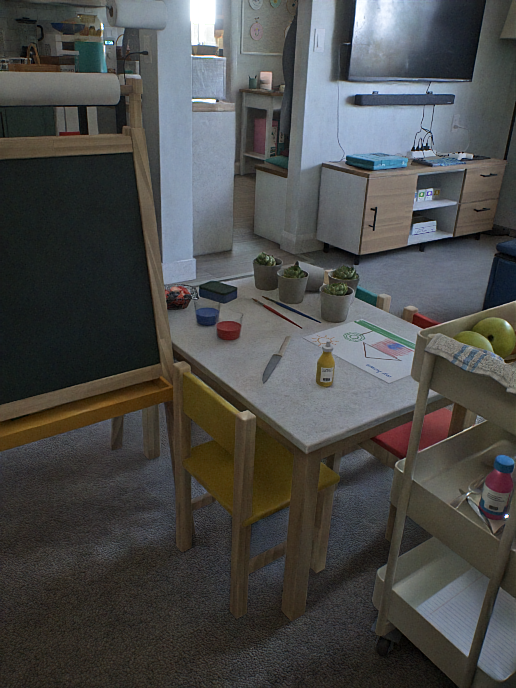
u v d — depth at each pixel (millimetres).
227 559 1515
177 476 1440
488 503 1122
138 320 1396
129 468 1824
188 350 1429
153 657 1264
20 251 1223
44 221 1240
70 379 1327
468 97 4231
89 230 1296
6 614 1343
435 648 1150
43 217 1237
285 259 3723
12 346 1245
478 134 4441
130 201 1337
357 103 3619
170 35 2772
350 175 3503
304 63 3395
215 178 3583
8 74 1139
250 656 1275
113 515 1639
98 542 1548
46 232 1246
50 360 1295
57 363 1305
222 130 3491
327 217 3740
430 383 1009
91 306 1326
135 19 2535
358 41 3407
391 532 1577
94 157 1276
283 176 3819
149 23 2580
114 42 4613
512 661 1164
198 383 1270
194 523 1625
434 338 958
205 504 1523
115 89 1248
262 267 1766
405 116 3950
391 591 1212
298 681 1229
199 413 1288
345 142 3739
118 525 1606
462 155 3947
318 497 1405
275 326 1575
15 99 1153
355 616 1378
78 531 1580
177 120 2945
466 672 1069
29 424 1294
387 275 3533
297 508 1231
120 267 1349
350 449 1746
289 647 1299
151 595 1406
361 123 3756
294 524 1254
